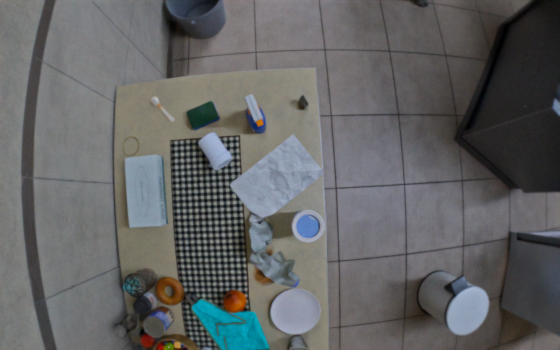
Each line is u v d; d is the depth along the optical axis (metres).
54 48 0.723
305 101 1.066
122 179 1.114
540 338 1.812
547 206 1.853
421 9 1.905
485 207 1.855
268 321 1.095
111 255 1.069
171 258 1.103
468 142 1.756
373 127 1.874
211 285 1.099
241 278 1.100
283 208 1.109
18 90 0.590
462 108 1.879
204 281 1.099
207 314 1.080
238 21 1.901
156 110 1.123
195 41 1.896
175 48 1.895
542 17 1.293
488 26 1.903
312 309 1.088
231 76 1.127
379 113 1.877
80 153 0.905
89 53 0.927
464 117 1.859
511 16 1.724
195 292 1.098
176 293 1.065
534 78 1.210
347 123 1.875
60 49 0.754
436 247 1.846
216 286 1.099
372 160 1.867
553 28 1.142
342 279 1.842
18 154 0.605
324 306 1.096
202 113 1.090
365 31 1.897
